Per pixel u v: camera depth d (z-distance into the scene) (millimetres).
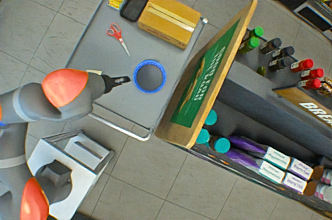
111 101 1118
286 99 655
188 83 1306
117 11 1121
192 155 2028
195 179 2031
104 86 719
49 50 1887
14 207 714
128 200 1962
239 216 2080
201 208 2037
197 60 1421
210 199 2047
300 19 2168
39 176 994
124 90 1125
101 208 1934
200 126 649
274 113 780
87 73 659
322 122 698
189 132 700
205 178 2041
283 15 2143
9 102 646
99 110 1937
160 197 1994
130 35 1129
